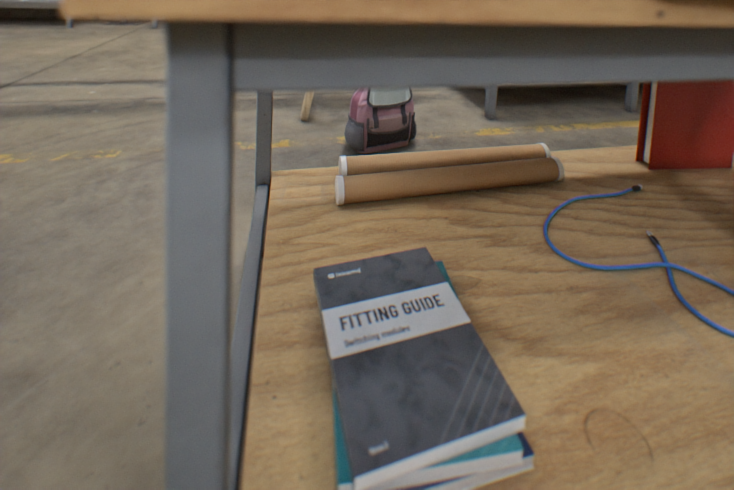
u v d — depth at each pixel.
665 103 1.200
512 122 2.151
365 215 0.928
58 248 1.086
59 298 0.929
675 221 0.960
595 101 2.579
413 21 0.263
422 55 0.313
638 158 1.265
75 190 1.354
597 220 0.949
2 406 0.704
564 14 0.287
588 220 0.948
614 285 0.751
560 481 0.457
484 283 0.742
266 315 0.654
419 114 2.206
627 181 1.138
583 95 2.696
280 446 0.478
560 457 0.480
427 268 0.701
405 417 0.467
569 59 0.345
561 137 1.982
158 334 0.852
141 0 0.224
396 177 0.992
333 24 0.295
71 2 0.216
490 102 2.174
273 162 1.605
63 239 1.121
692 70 0.377
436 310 0.616
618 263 0.810
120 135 1.782
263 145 1.062
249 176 1.492
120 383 0.751
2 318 0.872
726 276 0.788
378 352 0.544
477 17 0.272
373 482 0.418
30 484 0.603
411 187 0.987
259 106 1.050
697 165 1.233
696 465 0.478
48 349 0.809
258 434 0.489
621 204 1.021
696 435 0.510
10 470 0.618
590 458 0.480
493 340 0.628
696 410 0.539
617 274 0.780
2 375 0.756
